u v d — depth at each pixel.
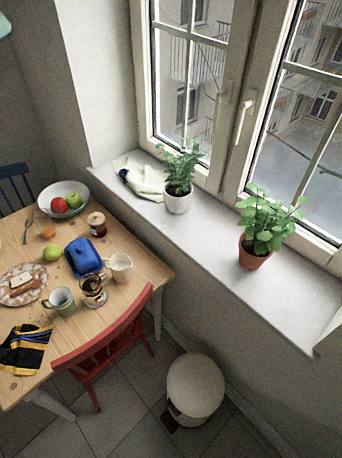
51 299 0.927
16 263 1.116
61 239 1.204
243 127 0.859
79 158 1.353
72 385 1.484
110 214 1.311
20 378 0.842
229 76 0.805
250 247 0.901
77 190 1.376
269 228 0.834
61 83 1.081
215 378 1.179
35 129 1.546
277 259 0.962
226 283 0.894
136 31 0.987
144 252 1.167
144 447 1.320
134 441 1.334
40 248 1.169
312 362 0.753
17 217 1.285
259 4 0.676
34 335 0.920
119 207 1.289
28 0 0.946
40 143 1.611
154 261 1.138
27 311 0.983
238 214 1.105
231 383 1.375
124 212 1.274
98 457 1.294
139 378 1.513
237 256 0.967
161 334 1.676
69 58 0.947
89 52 0.982
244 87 0.812
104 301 1.005
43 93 1.272
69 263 1.103
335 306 0.849
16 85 1.364
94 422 1.379
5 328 0.941
